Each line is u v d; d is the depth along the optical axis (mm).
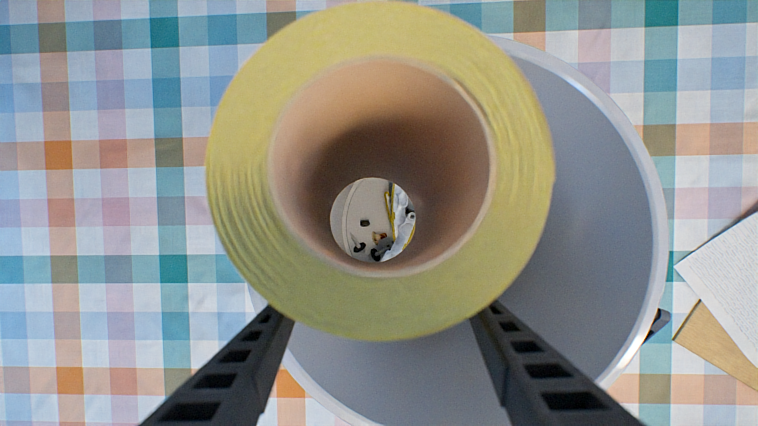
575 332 256
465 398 261
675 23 434
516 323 92
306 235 82
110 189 483
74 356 497
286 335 103
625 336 218
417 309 71
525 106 77
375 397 251
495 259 72
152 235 483
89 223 487
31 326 498
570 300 279
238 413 71
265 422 485
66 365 498
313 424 481
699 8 431
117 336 492
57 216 489
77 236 489
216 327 483
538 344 83
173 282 484
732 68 432
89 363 496
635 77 439
